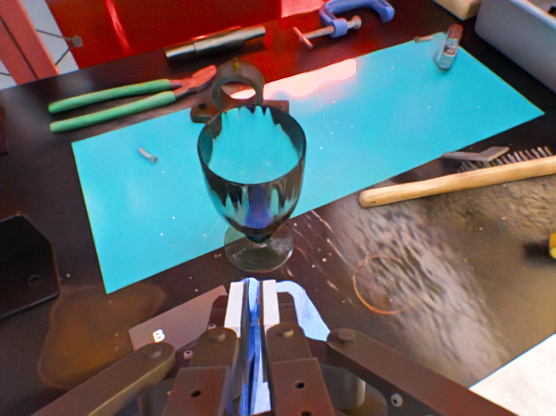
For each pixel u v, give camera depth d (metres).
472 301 0.394
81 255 0.420
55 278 0.398
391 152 0.511
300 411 0.080
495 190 0.477
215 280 0.405
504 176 0.469
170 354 0.109
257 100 0.506
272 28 0.681
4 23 0.531
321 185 0.477
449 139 0.526
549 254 0.422
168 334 0.368
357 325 0.379
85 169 0.489
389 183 0.482
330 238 0.435
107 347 0.365
